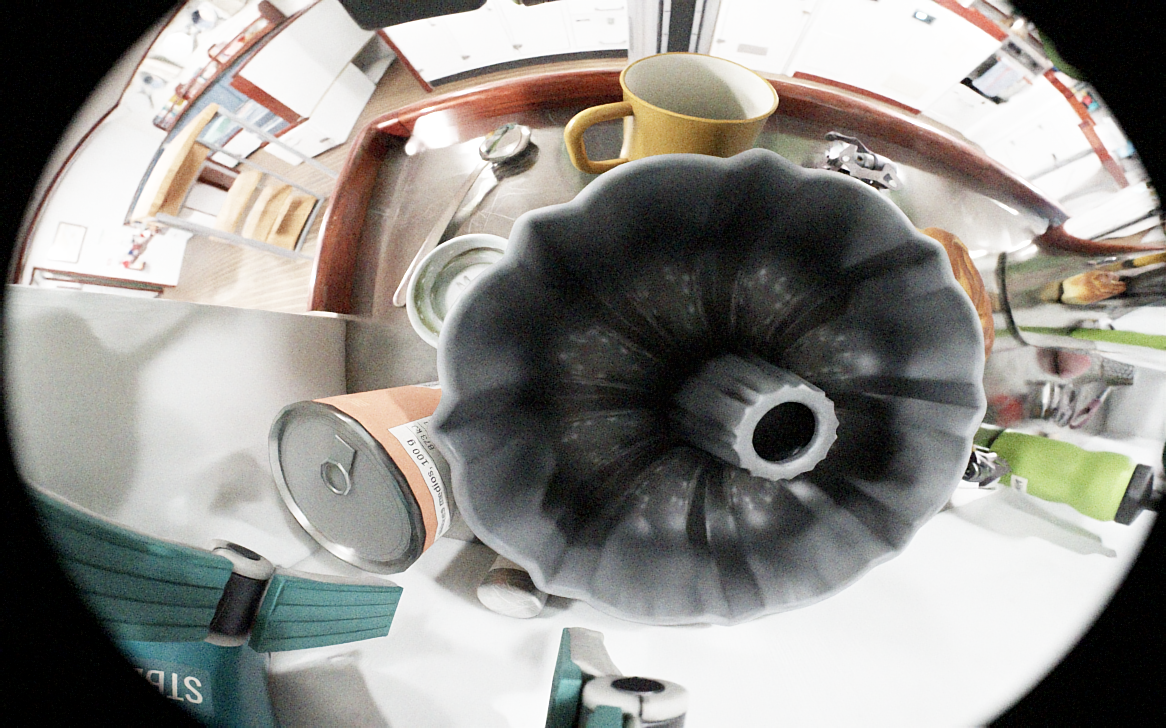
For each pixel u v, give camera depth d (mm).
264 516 114
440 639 97
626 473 187
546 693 68
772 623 106
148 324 58
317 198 1224
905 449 119
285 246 1219
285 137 965
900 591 94
